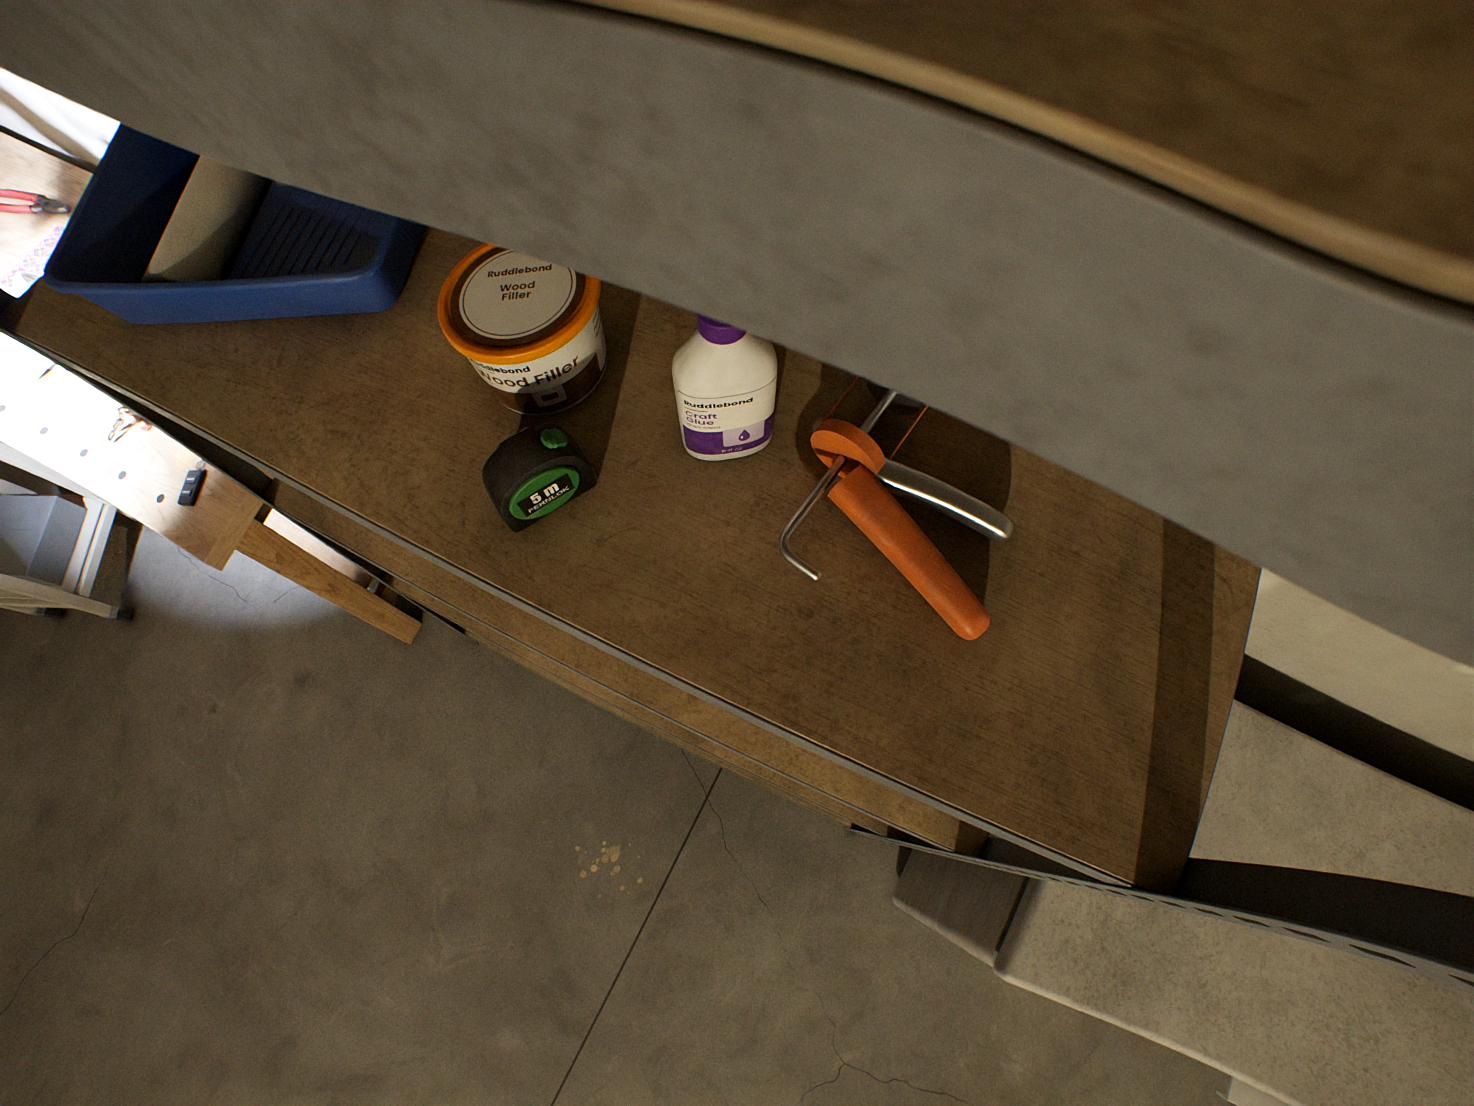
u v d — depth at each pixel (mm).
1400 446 54
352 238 530
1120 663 468
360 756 1810
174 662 1887
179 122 97
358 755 1811
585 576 490
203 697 1855
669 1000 1632
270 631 1915
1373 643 855
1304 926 273
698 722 887
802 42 50
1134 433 71
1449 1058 842
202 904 1680
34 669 1881
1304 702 1098
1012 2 51
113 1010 1598
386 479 514
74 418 1137
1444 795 1150
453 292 456
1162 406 65
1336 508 64
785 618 480
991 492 507
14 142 1356
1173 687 463
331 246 532
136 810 1754
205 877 1702
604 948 1670
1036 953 896
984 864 781
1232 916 338
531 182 78
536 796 1783
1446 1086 833
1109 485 81
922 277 66
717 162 64
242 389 544
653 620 480
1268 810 944
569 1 55
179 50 80
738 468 513
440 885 1712
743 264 77
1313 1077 834
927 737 456
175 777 1784
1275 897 336
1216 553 492
